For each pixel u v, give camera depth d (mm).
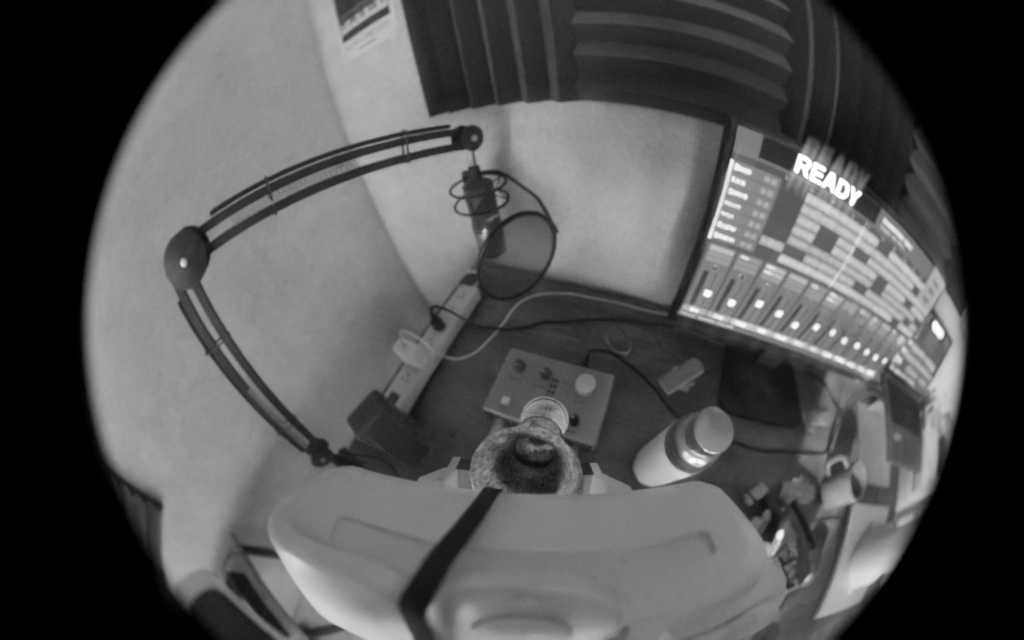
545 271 479
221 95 147
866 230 120
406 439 374
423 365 493
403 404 461
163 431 165
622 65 240
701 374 459
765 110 190
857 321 194
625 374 486
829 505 195
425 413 482
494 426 421
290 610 367
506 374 459
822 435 304
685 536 72
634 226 472
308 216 523
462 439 446
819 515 206
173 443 189
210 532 210
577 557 71
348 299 727
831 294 208
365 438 338
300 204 489
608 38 219
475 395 497
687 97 231
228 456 358
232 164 272
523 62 272
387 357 948
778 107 167
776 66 118
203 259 124
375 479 103
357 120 480
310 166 190
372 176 627
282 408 265
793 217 189
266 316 477
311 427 653
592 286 642
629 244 508
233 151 259
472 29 250
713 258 290
